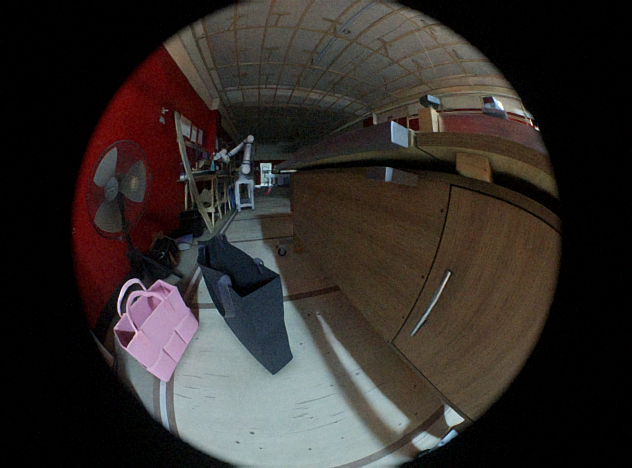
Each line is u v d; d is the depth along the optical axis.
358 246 0.475
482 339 0.106
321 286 0.925
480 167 0.101
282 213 2.684
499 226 0.110
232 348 0.468
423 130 0.156
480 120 0.072
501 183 0.142
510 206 0.085
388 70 1.488
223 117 3.109
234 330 0.488
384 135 0.174
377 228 0.387
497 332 0.079
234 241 1.500
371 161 0.434
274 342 0.360
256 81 2.060
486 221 0.133
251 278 0.435
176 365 0.273
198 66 0.735
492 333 0.089
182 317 0.428
